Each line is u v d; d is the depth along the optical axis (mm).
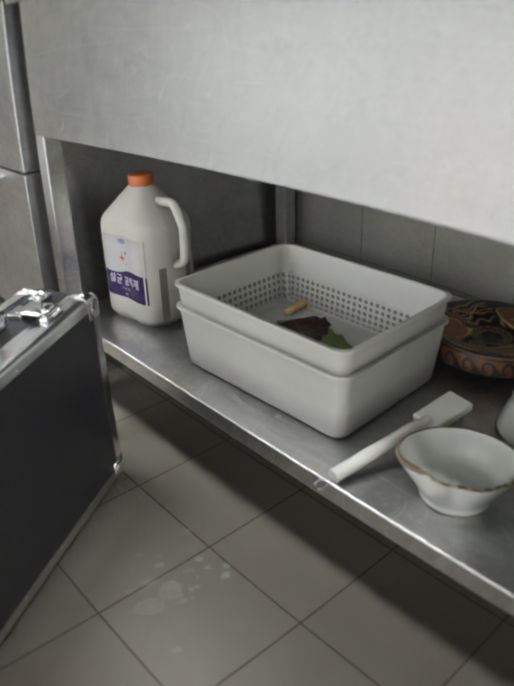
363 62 521
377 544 960
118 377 1437
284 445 868
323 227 1561
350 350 792
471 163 480
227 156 702
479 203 488
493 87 442
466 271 1290
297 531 993
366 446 859
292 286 1187
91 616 849
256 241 1612
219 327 955
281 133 626
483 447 781
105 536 991
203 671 769
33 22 943
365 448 855
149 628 831
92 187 1254
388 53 499
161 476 1123
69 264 1215
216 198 1477
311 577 907
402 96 505
